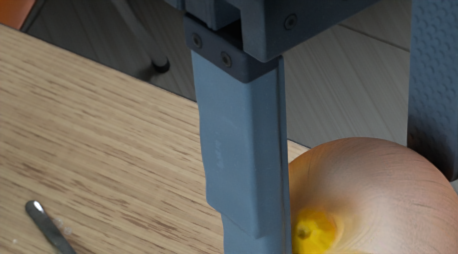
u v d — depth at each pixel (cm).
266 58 32.3
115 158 78.2
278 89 34.9
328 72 166.2
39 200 77.1
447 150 43.7
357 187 40.6
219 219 76.5
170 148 78.5
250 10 31.6
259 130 35.2
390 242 40.2
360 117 163.5
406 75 166.0
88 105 79.7
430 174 42.1
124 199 77.1
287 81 165.7
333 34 168.6
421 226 40.6
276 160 36.4
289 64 166.7
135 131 79.0
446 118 42.8
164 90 80.3
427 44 41.8
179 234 76.1
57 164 78.1
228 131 35.9
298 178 41.9
